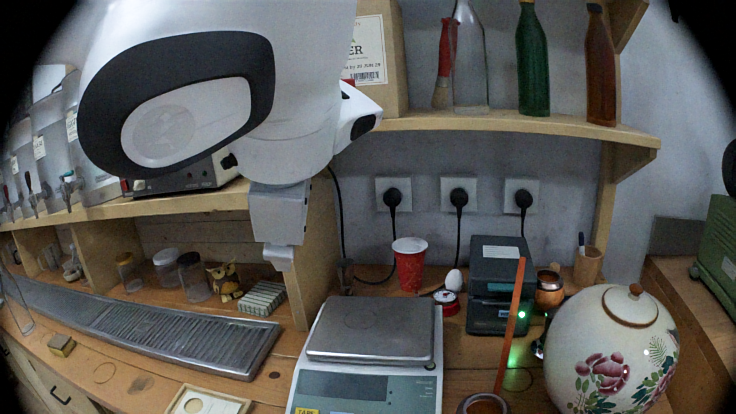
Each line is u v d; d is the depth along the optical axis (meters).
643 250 0.789
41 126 0.614
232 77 0.140
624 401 0.312
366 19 0.486
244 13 0.129
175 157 0.155
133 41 0.107
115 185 0.694
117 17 0.122
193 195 0.598
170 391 0.559
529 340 0.632
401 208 0.838
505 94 0.703
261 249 0.981
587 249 0.772
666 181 0.686
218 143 0.167
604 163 0.682
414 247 0.833
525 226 0.837
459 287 0.781
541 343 0.582
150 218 1.013
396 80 0.530
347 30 0.174
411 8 0.648
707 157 0.610
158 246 1.060
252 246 0.982
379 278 0.889
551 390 0.414
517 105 0.709
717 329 0.457
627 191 0.732
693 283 0.622
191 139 0.153
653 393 0.300
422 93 0.740
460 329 0.689
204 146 0.162
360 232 0.927
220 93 0.143
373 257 0.954
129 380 0.572
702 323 0.492
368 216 0.903
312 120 0.215
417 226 0.891
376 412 0.475
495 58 0.669
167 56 0.115
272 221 0.307
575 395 0.361
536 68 0.658
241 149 0.227
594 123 0.547
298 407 0.488
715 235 0.551
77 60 0.149
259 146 0.219
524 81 0.679
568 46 0.611
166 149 0.148
